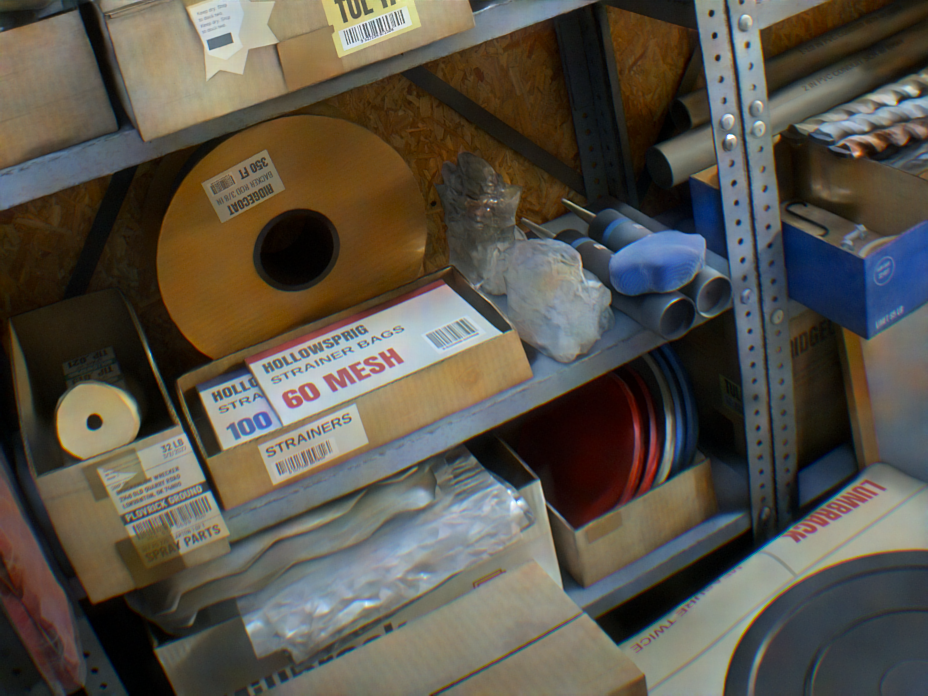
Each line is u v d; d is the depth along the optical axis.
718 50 1.033
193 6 0.793
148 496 0.835
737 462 1.338
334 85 0.893
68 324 1.112
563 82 1.335
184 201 1.054
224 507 0.931
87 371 1.090
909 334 1.261
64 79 0.816
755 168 1.078
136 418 0.846
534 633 0.660
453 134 1.289
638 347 1.065
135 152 0.840
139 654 1.172
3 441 1.103
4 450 1.085
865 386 1.230
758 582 0.987
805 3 1.074
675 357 1.217
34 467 0.818
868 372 1.238
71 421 0.832
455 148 1.293
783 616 0.793
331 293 1.131
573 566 1.143
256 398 1.024
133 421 0.840
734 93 1.050
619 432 1.227
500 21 0.941
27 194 0.812
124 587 0.842
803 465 1.282
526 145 1.320
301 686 0.656
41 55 0.808
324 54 0.837
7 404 1.124
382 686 0.642
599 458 1.236
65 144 0.824
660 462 1.194
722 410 1.359
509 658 0.643
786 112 1.366
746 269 1.099
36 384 1.095
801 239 1.090
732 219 1.078
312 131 1.093
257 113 0.872
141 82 0.788
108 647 1.196
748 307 1.110
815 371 1.256
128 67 0.783
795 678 0.731
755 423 1.150
